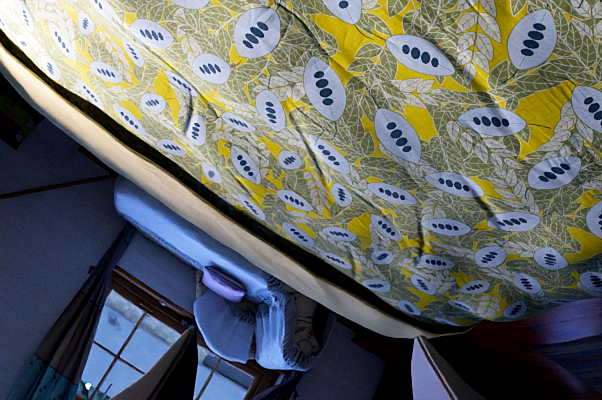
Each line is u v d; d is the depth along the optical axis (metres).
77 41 0.700
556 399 2.987
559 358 2.399
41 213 2.654
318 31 0.462
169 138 0.845
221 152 0.770
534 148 0.440
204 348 2.860
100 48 0.693
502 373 3.017
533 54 0.357
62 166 2.821
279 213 0.855
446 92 0.444
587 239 0.508
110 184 2.912
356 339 3.021
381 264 0.852
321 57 0.490
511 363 2.793
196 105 0.713
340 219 0.770
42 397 2.205
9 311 2.358
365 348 3.080
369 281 0.923
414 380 0.119
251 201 0.863
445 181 0.563
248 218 0.961
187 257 2.642
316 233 0.858
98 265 2.635
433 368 0.104
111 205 2.863
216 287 2.538
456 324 0.952
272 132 0.666
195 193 0.932
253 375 2.907
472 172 0.521
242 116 0.672
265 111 0.611
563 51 0.339
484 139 0.469
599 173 0.420
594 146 0.397
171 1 0.518
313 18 0.451
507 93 0.404
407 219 0.691
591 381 2.453
